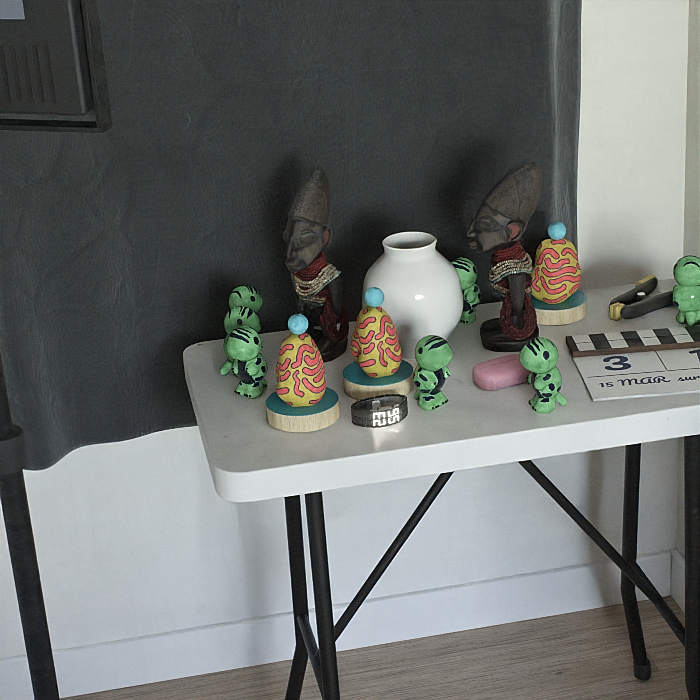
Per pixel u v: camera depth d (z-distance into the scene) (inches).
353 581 113.23
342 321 93.00
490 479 112.30
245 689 111.03
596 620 116.23
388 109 97.06
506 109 96.39
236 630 112.14
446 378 88.92
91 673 111.10
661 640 113.36
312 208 89.24
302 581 99.06
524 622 116.59
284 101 94.61
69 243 94.17
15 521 67.74
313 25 93.62
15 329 93.58
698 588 92.64
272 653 113.47
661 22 101.90
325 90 95.35
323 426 83.83
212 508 108.74
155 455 106.36
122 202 95.56
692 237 106.49
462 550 114.08
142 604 110.50
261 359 87.33
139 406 99.86
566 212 102.73
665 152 105.41
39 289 94.10
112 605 110.05
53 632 109.93
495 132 97.17
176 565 109.86
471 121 97.64
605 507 115.14
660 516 116.40
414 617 114.73
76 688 111.32
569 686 108.97
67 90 58.36
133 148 94.63
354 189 98.31
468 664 112.12
